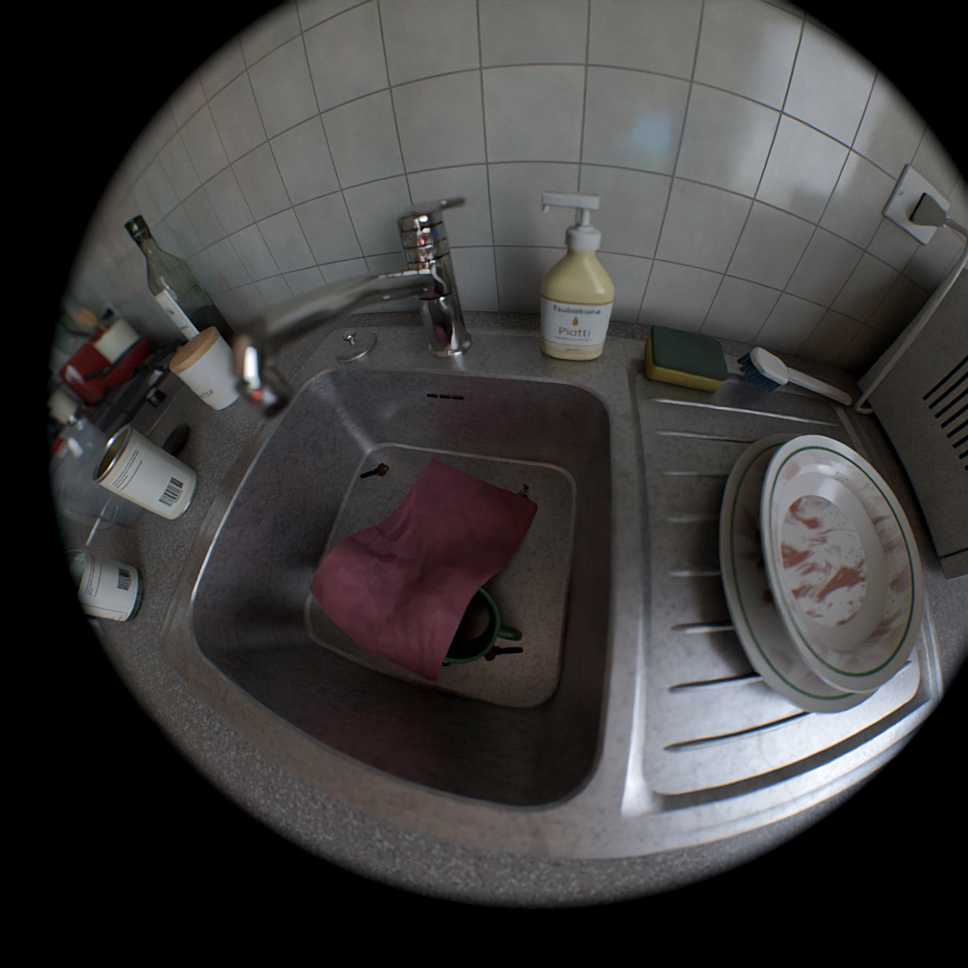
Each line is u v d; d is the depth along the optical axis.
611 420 0.262
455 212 0.266
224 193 0.197
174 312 0.218
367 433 0.412
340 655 0.236
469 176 0.231
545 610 0.296
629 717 0.115
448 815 0.070
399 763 0.098
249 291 0.351
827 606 0.132
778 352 0.347
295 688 0.134
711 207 0.220
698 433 0.255
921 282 0.167
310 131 0.166
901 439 0.205
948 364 0.133
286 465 0.270
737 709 0.110
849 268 0.210
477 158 0.215
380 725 0.135
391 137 0.190
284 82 0.110
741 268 0.266
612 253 0.290
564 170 0.220
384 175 0.225
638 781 0.087
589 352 0.298
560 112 0.172
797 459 0.190
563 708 0.189
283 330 0.096
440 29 0.103
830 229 0.186
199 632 0.114
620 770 0.092
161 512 0.150
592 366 0.306
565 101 0.162
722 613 0.156
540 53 0.126
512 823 0.069
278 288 0.351
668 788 0.082
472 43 0.117
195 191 0.176
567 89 0.152
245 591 0.188
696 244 0.258
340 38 0.090
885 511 0.149
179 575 0.135
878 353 0.283
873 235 0.164
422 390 0.329
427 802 0.075
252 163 0.176
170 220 0.196
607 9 0.085
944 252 0.118
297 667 0.168
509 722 0.188
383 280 0.166
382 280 0.165
